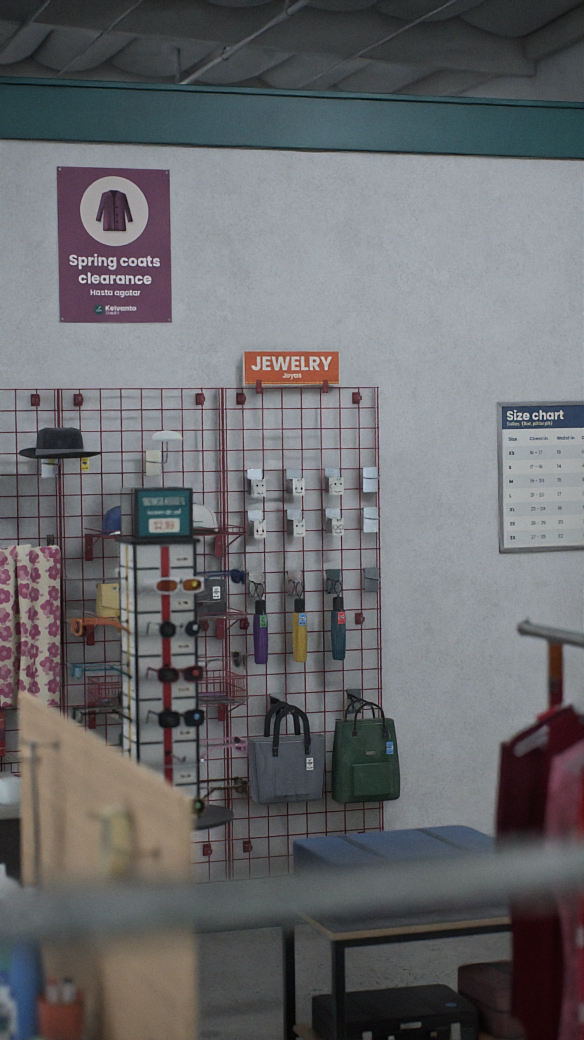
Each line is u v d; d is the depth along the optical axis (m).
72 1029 0.959
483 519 7.602
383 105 7.385
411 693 7.532
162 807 2.699
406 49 12.634
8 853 5.012
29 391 7.033
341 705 7.444
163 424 7.191
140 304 7.144
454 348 7.540
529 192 7.617
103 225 7.091
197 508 7.020
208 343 7.234
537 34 12.684
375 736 7.269
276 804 7.376
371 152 7.408
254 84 14.859
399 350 7.470
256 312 7.288
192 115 7.156
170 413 7.198
